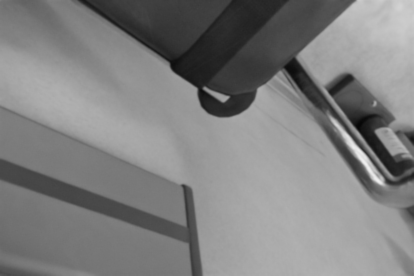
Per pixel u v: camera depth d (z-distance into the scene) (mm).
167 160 497
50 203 300
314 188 848
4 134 312
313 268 594
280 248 560
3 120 321
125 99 522
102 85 504
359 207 1007
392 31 1223
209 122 674
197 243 394
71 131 403
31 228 275
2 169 289
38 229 278
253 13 284
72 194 321
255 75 329
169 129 554
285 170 791
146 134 502
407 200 265
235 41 299
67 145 355
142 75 606
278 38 306
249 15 285
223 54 305
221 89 340
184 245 380
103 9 274
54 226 289
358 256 767
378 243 920
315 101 330
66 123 406
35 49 452
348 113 1403
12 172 293
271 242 553
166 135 537
